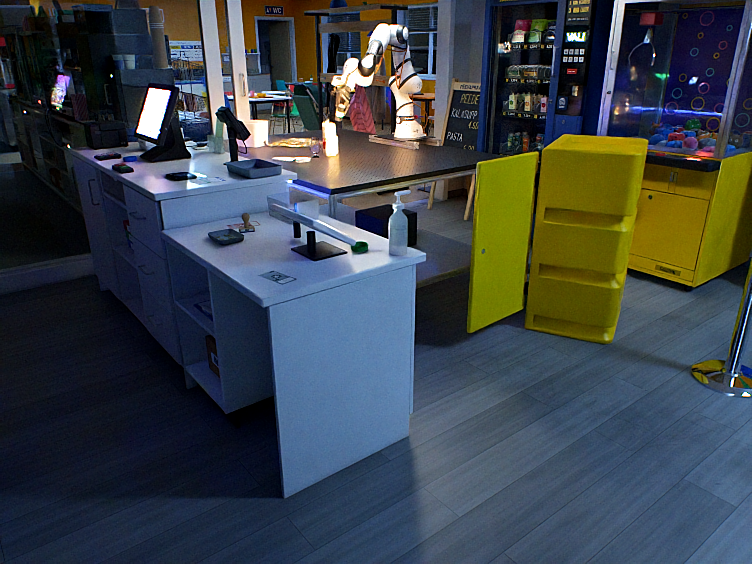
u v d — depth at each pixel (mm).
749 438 2272
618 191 2711
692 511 1917
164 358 2883
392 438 2240
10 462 2160
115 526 1868
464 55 5487
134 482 2057
